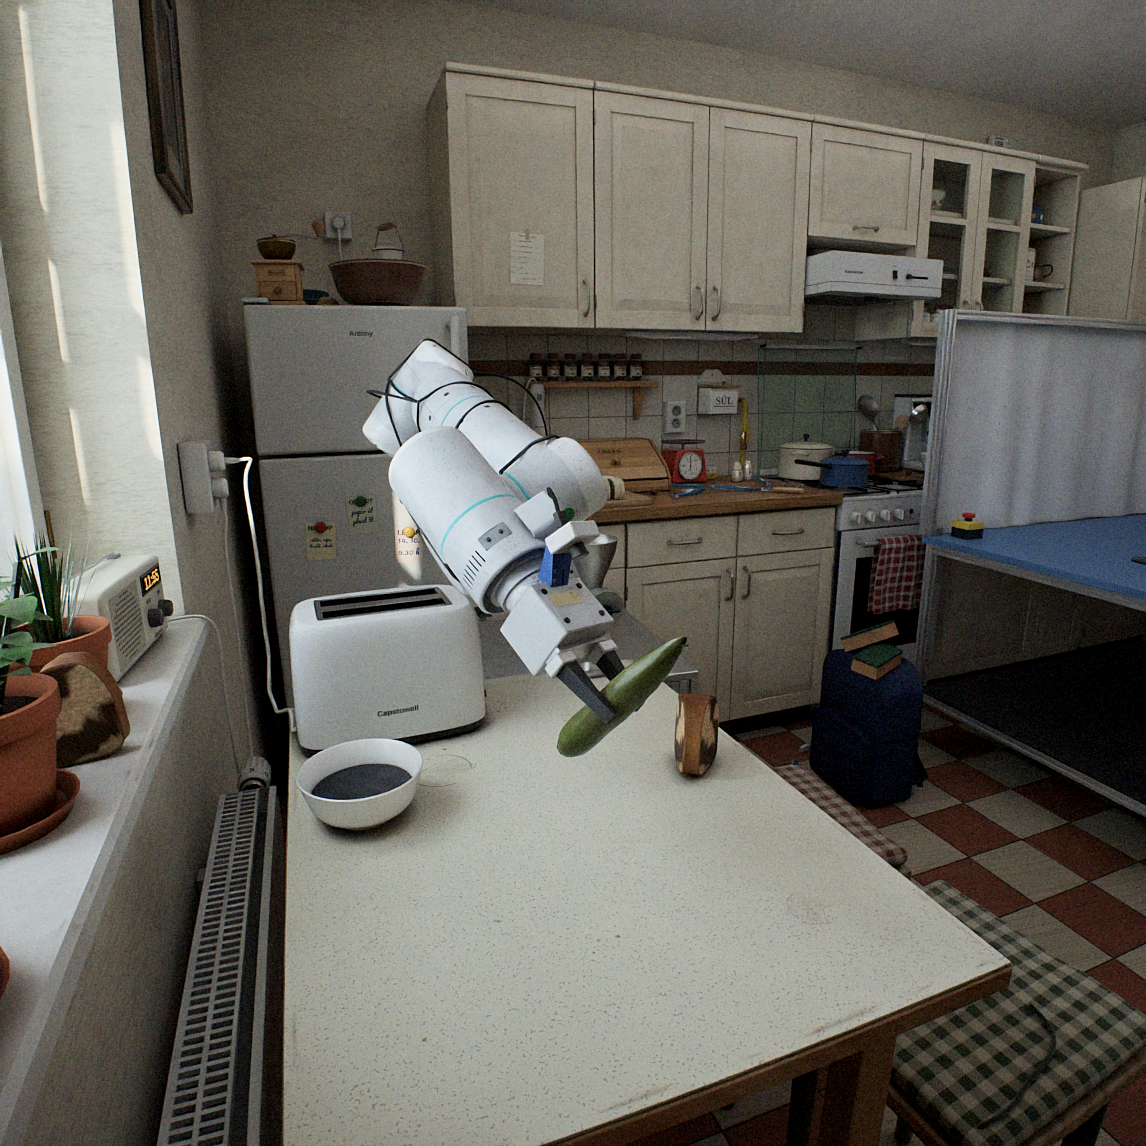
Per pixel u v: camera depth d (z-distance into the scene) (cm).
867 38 247.1
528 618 65.7
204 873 98.3
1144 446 266.6
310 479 182.3
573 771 94.1
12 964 42.2
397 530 192.7
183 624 107.4
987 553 212.3
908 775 213.5
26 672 53.3
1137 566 192.5
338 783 84.9
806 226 246.4
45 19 88.9
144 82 110.6
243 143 212.0
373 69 219.4
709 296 239.8
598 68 242.5
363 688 96.6
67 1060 48.2
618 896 70.4
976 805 214.0
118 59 93.3
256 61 208.2
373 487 188.2
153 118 113.2
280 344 173.0
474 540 68.1
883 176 252.6
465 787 90.5
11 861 52.1
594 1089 50.4
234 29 204.3
